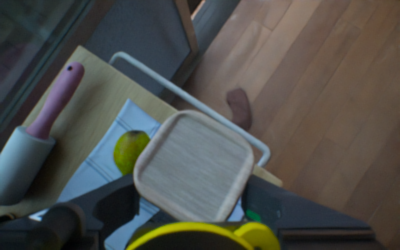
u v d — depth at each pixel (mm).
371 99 1015
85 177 368
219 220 155
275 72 1064
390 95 1009
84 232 101
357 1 1064
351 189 984
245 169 169
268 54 1075
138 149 309
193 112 183
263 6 1101
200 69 1096
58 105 350
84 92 384
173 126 180
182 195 161
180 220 154
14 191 338
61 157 376
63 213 95
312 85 1043
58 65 455
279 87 1055
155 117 369
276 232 108
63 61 460
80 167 370
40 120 348
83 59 390
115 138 370
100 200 133
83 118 380
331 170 999
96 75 385
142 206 356
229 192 164
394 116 999
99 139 373
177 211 155
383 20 1045
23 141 330
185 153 173
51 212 97
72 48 461
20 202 374
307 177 1005
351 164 994
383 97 1011
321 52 1055
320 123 1023
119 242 353
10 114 435
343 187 988
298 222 111
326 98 1032
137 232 83
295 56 1063
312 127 1024
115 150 316
